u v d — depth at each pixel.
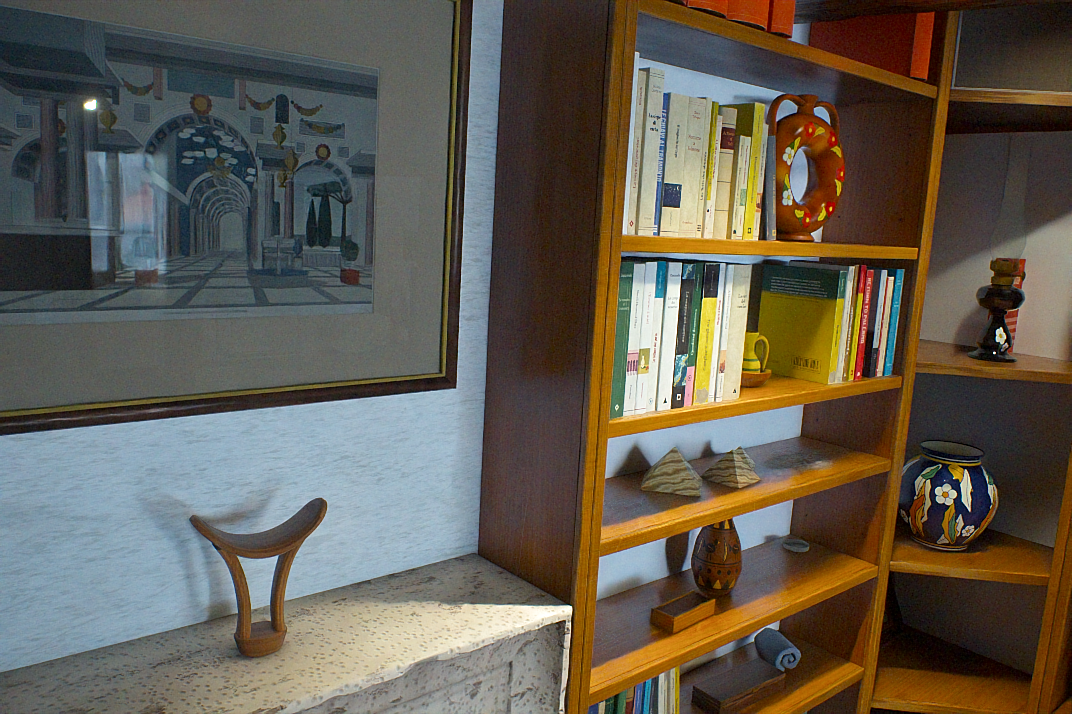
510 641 1.054
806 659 1.678
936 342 1.901
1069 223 1.707
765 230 1.262
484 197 1.145
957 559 1.673
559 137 1.048
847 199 1.625
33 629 0.865
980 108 1.573
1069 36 1.490
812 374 1.457
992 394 1.842
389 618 1.019
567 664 1.086
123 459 0.897
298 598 1.055
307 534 0.911
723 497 1.310
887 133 1.556
